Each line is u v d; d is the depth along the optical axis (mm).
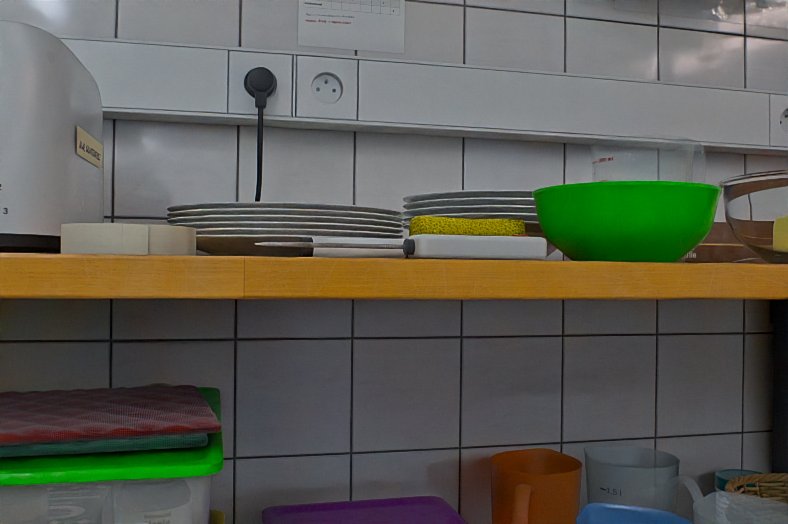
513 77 989
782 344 1106
